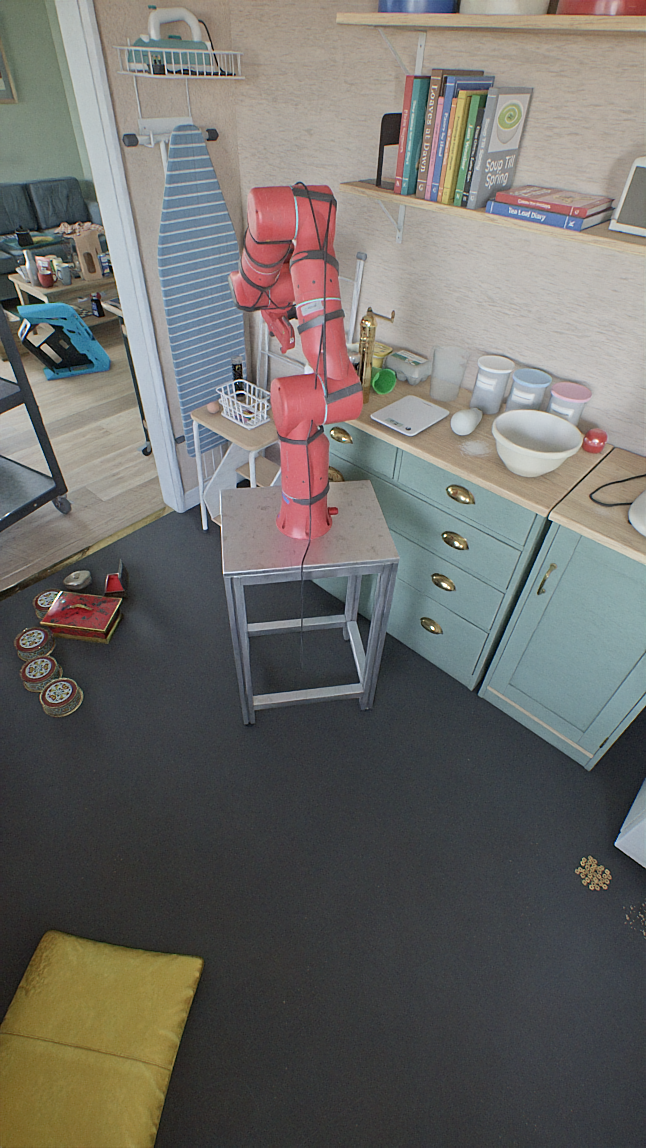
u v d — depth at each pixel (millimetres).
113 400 3587
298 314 1210
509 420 1538
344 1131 1203
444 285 1766
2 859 1572
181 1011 1277
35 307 3523
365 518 1540
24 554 2495
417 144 1431
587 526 1351
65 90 4782
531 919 1514
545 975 1423
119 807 1691
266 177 2021
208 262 2057
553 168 1406
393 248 1821
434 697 2025
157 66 1538
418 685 2061
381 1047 1307
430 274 1779
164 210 1839
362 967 1420
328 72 1671
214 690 2010
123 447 3180
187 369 2233
